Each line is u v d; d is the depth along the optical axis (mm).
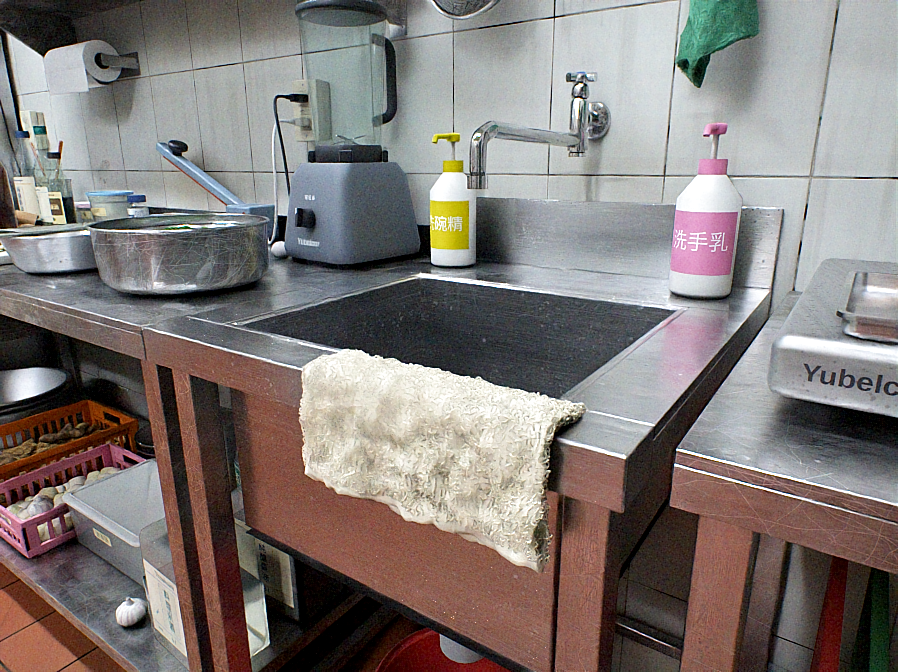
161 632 1099
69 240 1034
